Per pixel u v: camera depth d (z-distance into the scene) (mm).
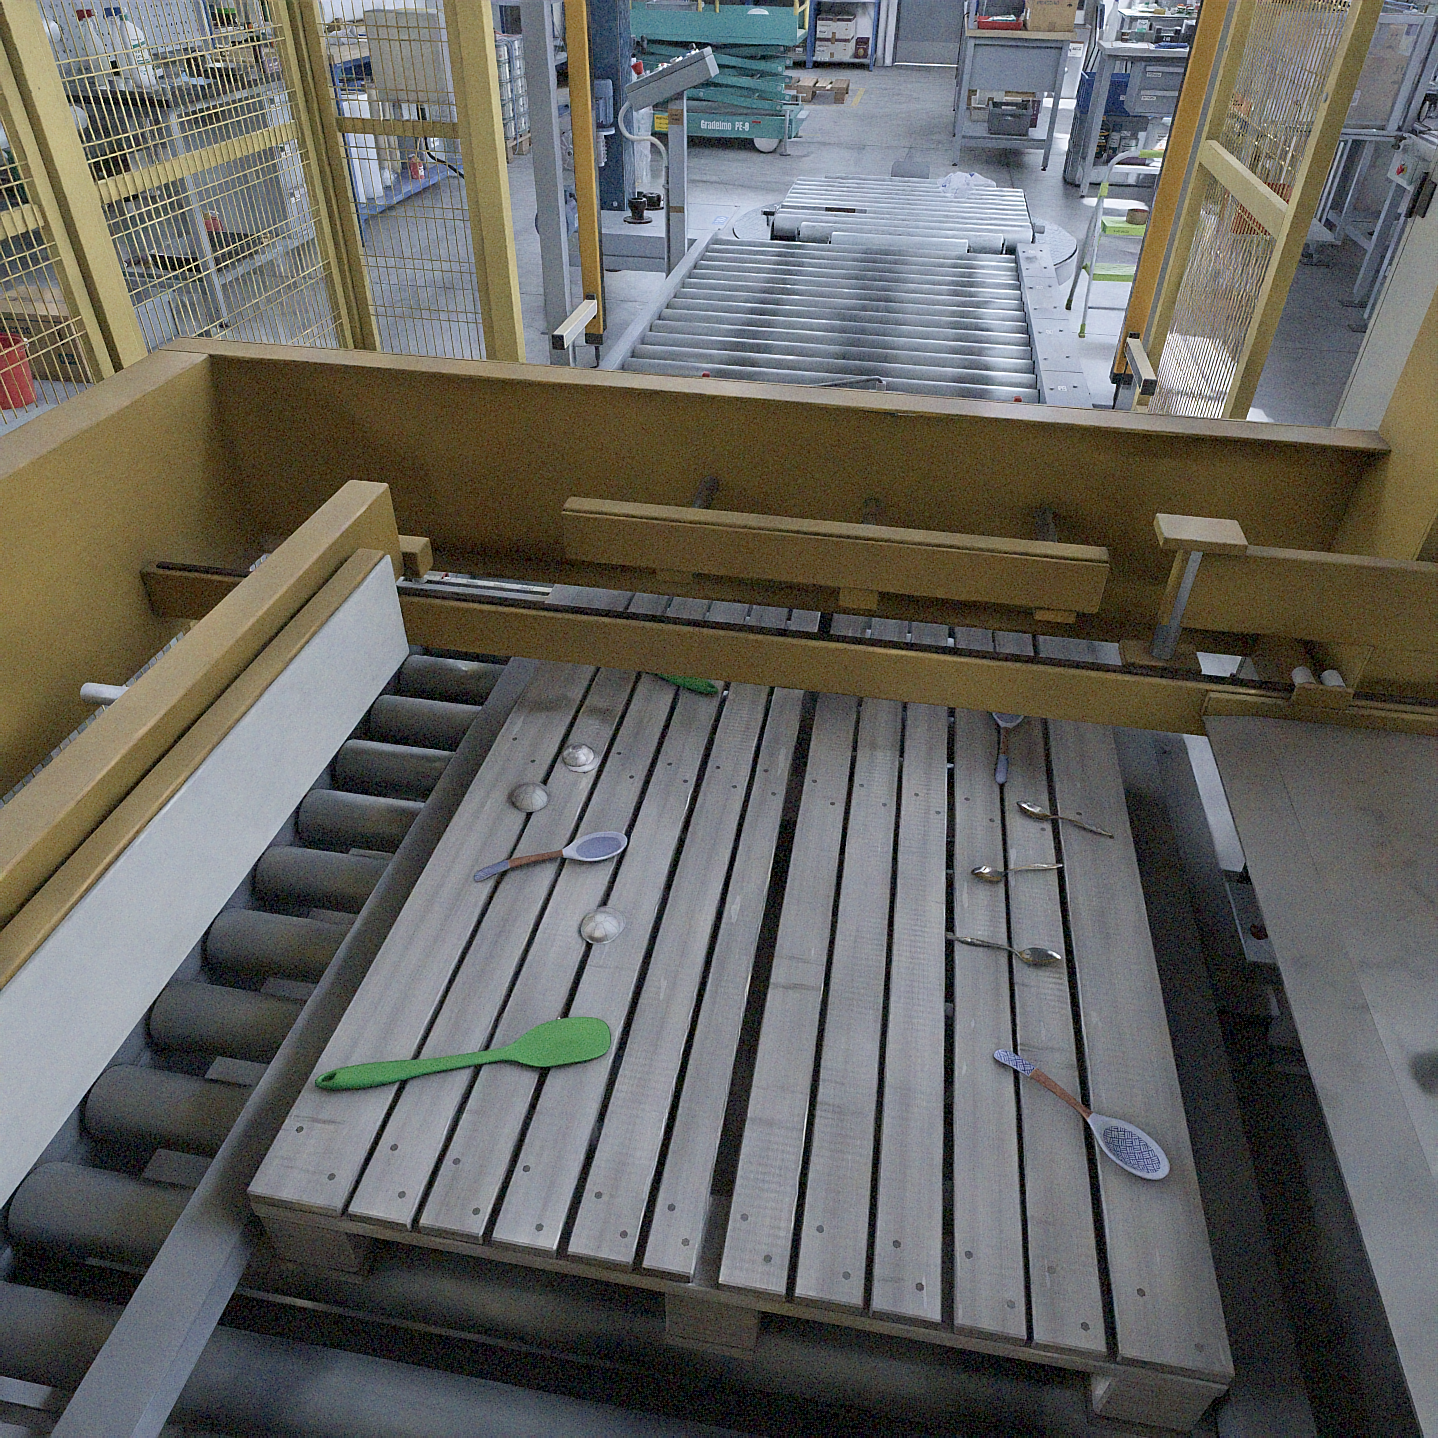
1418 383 1245
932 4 12524
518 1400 889
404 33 2099
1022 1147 937
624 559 1326
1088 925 1136
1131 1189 902
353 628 1087
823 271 3648
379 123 2211
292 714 990
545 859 1183
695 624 1305
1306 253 5921
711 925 1127
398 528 1671
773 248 3939
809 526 1273
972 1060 1000
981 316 3309
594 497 1579
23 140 1513
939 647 1273
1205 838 1384
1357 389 1618
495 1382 912
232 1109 1091
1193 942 1178
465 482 1601
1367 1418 852
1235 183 1915
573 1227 868
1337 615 1202
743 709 1430
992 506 1480
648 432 1501
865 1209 883
